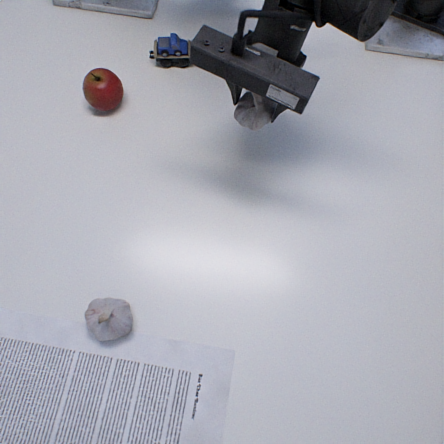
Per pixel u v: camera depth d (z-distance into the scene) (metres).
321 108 0.602
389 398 0.456
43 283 0.497
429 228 0.533
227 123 0.589
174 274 0.504
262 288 0.500
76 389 0.453
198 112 0.595
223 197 0.545
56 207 0.535
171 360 0.466
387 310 0.492
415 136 0.586
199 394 0.453
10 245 0.514
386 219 0.537
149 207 0.537
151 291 0.496
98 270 0.504
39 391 0.451
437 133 0.589
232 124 0.588
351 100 0.608
